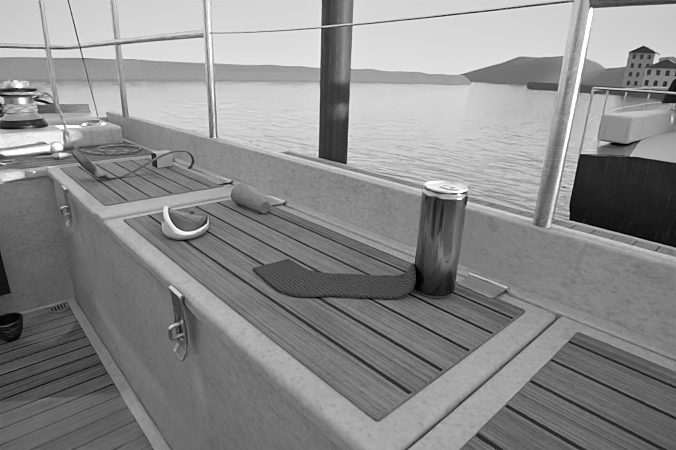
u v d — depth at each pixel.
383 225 0.777
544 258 0.568
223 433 0.593
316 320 0.500
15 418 0.874
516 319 0.522
